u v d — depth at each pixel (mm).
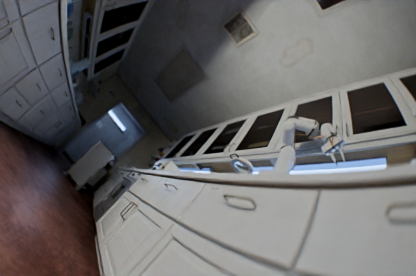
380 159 547
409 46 422
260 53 1660
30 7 379
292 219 352
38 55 733
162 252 553
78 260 667
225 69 2119
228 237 440
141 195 1166
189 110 3224
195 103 2980
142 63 3087
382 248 128
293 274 247
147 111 4332
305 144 942
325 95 1165
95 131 4709
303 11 1032
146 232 719
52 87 1223
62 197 1346
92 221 1619
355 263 155
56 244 611
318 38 1121
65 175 2268
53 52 848
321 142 813
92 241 1107
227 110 2619
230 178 661
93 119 3559
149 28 2330
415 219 95
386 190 195
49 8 491
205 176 803
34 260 358
